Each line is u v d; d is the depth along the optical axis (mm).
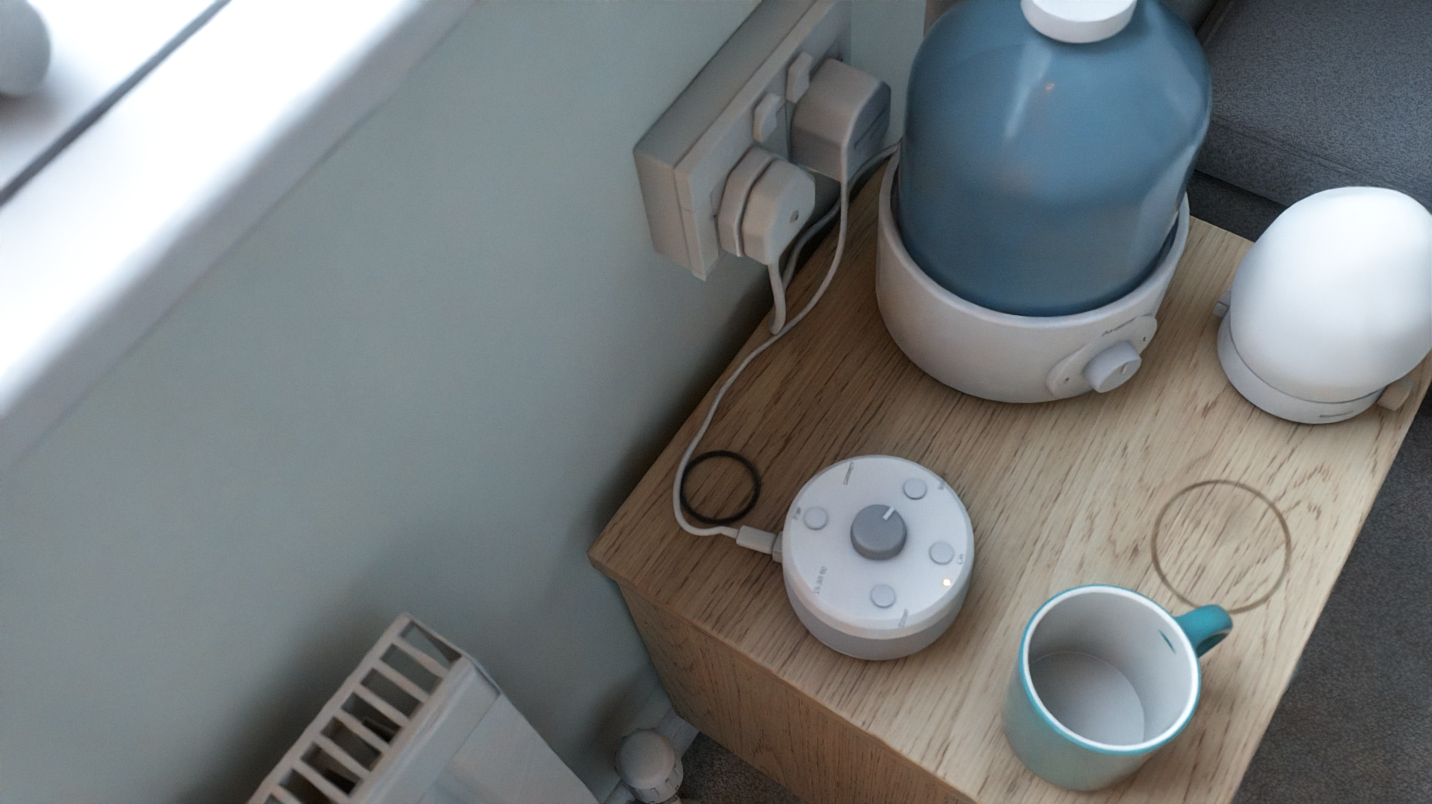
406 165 439
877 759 734
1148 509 685
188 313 384
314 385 455
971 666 652
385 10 330
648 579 694
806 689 655
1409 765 1119
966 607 668
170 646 456
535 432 626
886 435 724
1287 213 645
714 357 790
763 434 732
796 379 749
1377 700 1149
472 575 643
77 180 309
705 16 571
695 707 974
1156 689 599
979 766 626
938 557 612
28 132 319
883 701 647
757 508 709
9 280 295
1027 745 591
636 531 709
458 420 555
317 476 483
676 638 804
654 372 719
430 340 505
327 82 321
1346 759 1126
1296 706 1154
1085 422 715
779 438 730
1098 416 717
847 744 750
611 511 766
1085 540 680
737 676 784
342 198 419
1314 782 1119
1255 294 651
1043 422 718
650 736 911
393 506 543
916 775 706
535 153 505
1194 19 1041
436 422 540
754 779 1169
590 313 615
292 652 530
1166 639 567
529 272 546
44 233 301
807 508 634
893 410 732
